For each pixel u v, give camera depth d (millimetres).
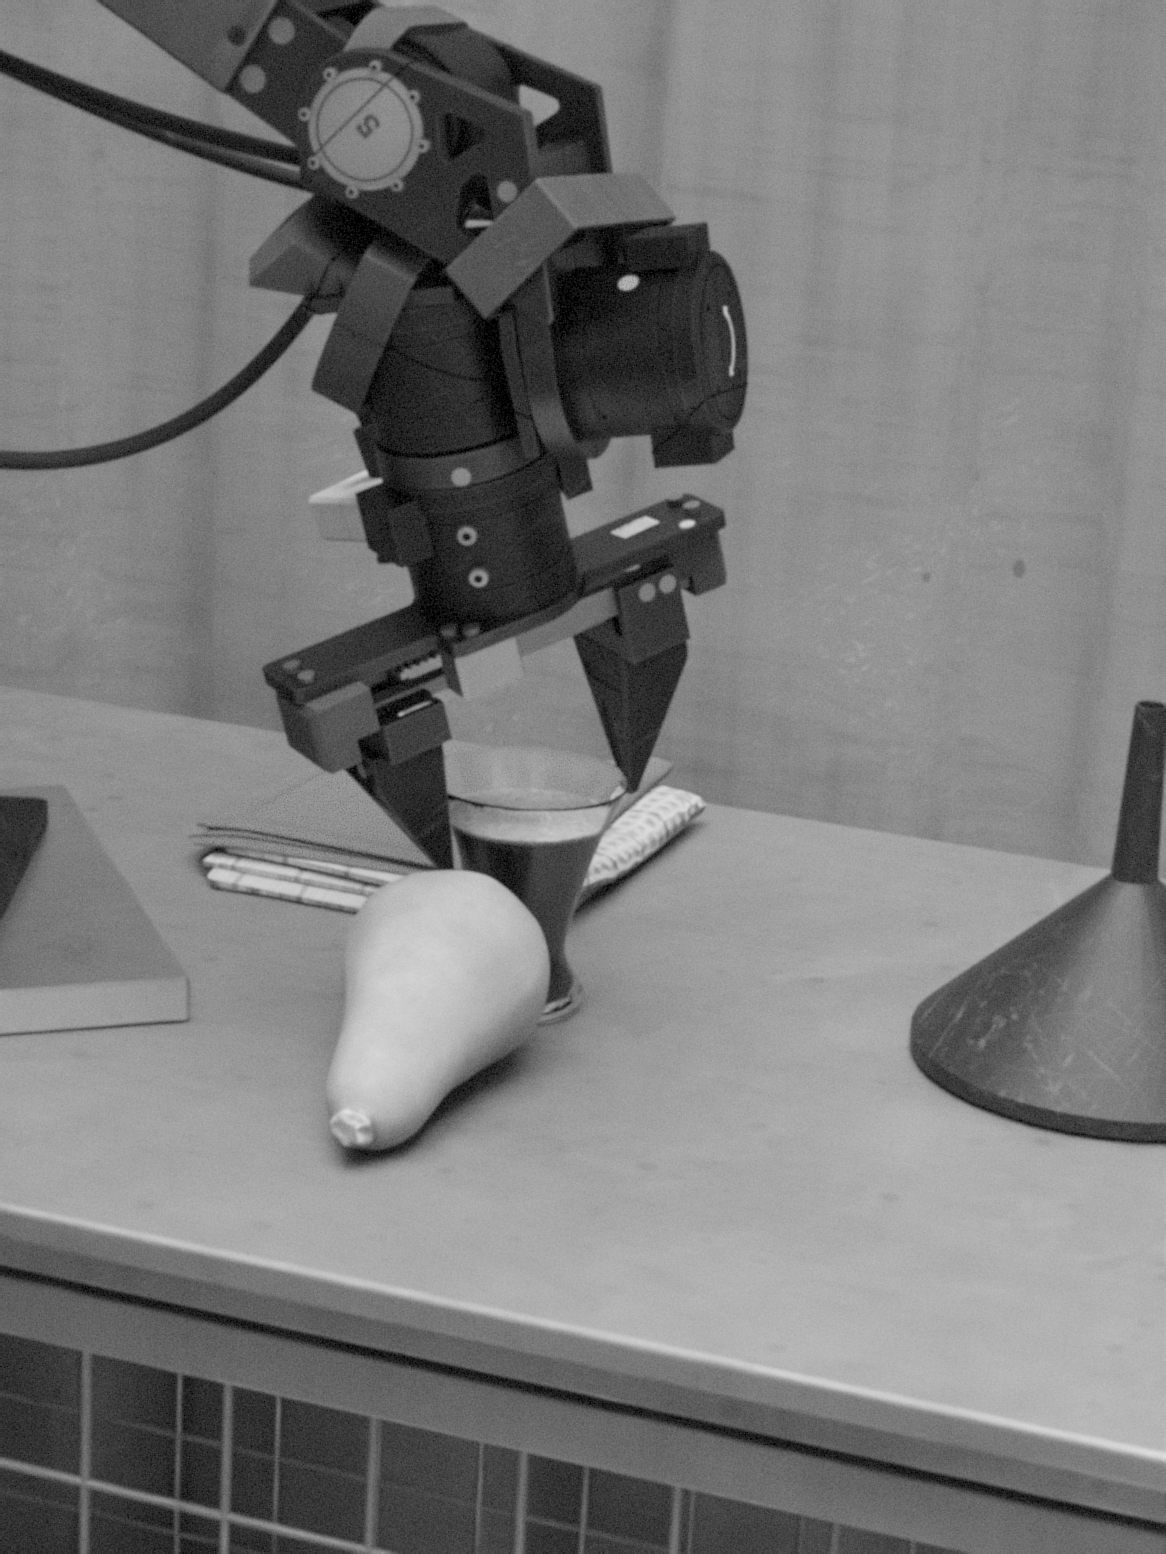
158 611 1638
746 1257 1093
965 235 1445
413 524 1175
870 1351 1039
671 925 1361
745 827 1473
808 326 1473
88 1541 1174
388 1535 1703
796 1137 1180
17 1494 1706
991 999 1229
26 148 1574
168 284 1592
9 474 1620
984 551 1496
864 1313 1062
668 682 1252
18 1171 1124
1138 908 1223
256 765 1515
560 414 1138
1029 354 1467
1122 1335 1057
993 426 1481
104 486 1627
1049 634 1496
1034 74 1436
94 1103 1176
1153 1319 1068
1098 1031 1203
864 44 1434
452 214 1120
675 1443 1077
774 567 1506
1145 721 1213
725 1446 1071
